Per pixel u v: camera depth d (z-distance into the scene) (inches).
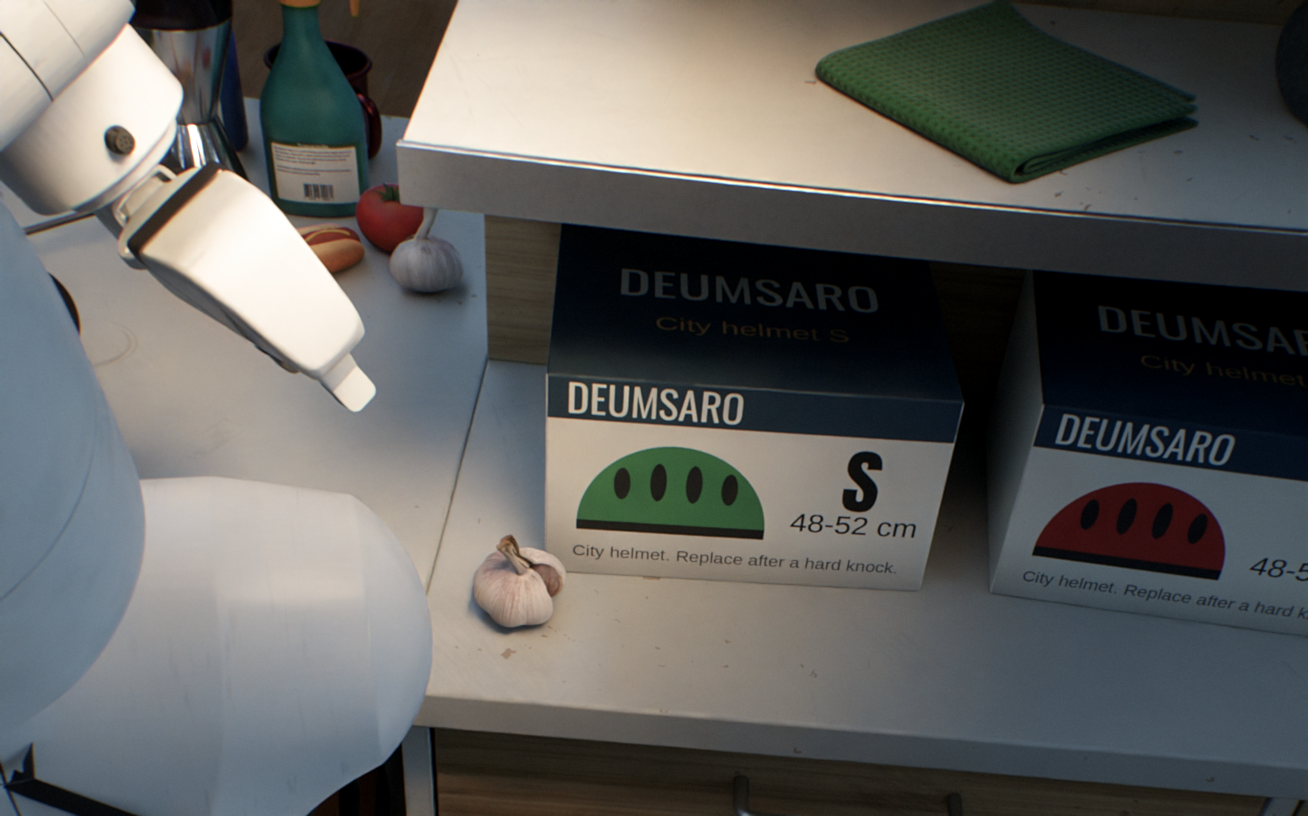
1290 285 30.46
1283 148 33.10
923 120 31.62
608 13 35.28
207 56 46.18
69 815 18.70
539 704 34.96
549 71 32.53
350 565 18.77
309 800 20.05
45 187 26.42
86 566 13.29
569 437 35.69
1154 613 39.35
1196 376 37.16
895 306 38.41
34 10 21.72
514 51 33.11
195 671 17.92
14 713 14.44
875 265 39.93
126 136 25.85
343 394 30.03
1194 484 36.62
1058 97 32.92
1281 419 36.01
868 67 33.10
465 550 38.76
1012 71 33.78
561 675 35.64
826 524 37.66
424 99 30.84
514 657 35.95
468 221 51.83
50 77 22.59
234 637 18.02
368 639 18.70
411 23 155.44
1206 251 29.99
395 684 19.21
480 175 29.24
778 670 36.51
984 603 39.21
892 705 35.98
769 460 36.30
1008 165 30.34
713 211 29.59
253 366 43.98
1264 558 37.85
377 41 151.20
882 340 37.10
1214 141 33.09
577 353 35.29
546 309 44.38
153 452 40.47
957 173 30.82
